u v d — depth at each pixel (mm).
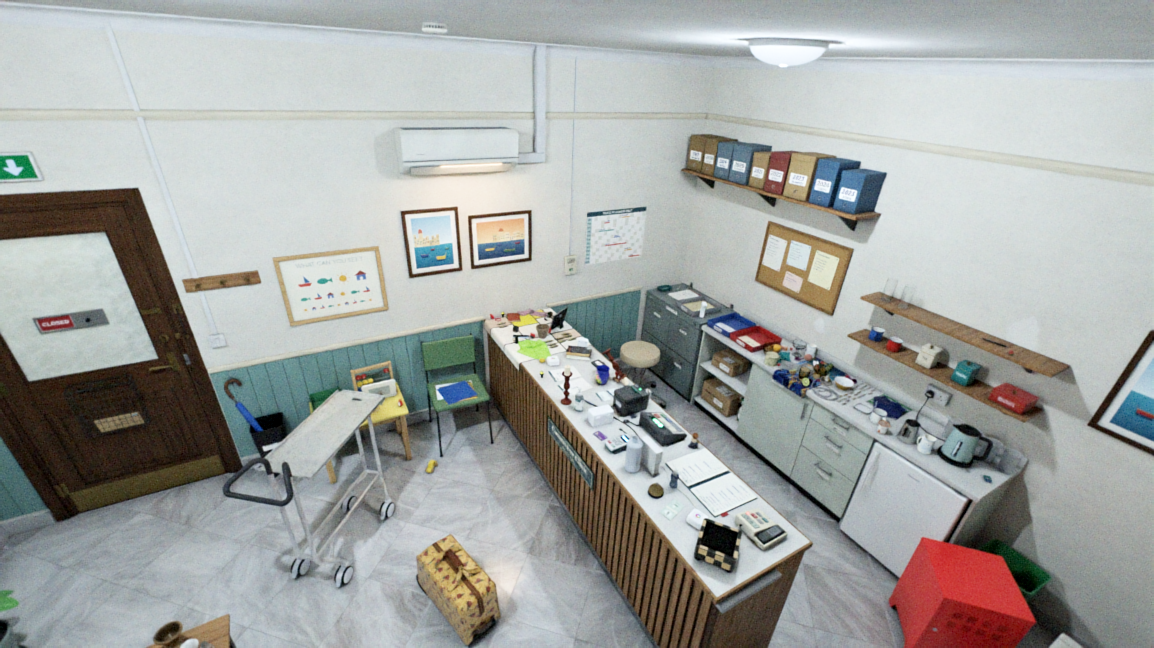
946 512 2886
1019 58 2517
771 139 4032
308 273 3475
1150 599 2583
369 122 3268
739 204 4460
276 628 2809
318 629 2815
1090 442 2668
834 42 2109
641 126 4299
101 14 2459
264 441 3609
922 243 3199
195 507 3526
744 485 2690
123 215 2860
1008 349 2804
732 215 4558
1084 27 1238
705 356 4636
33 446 3124
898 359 3265
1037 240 2693
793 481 3970
